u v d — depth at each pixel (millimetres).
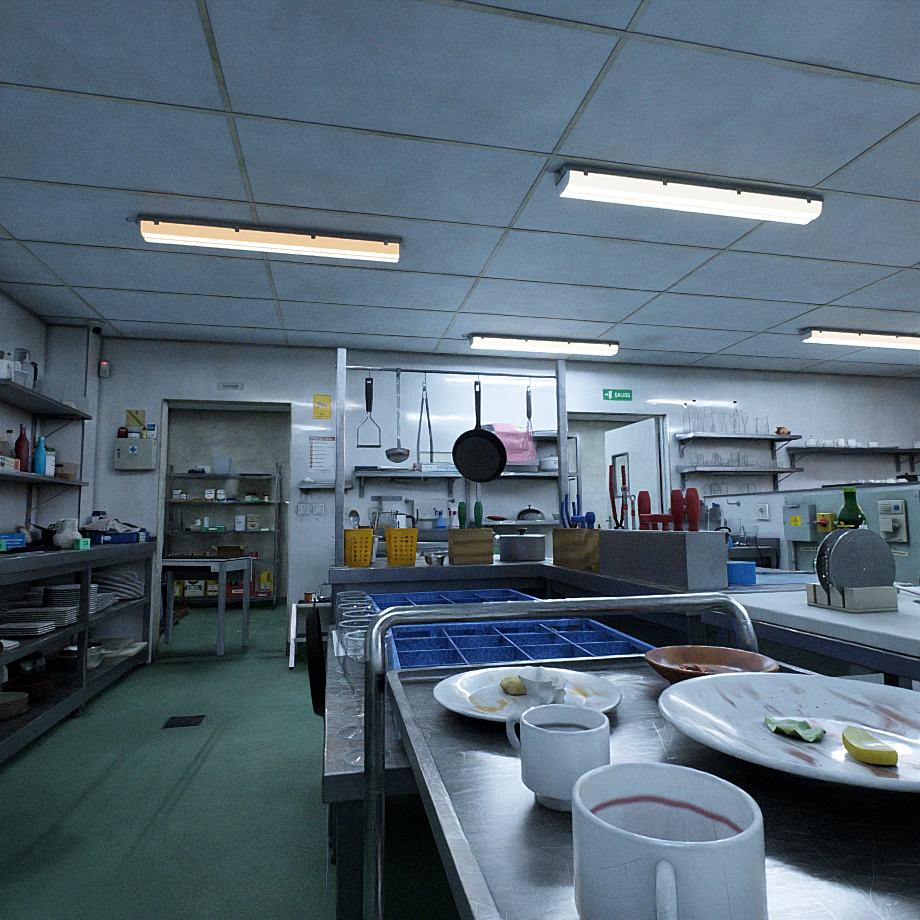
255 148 2349
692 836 312
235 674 4171
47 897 1697
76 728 3100
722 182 2621
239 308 4101
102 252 3235
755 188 2665
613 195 2553
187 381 4782
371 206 2791
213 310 4134
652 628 1534
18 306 3969
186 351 4803
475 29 1791
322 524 4900
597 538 1872
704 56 1905
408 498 5074
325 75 1969
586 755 400
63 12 1716
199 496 7607
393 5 1704
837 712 554
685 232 3076
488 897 292
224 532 7629
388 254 3100
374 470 4849
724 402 5835
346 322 4412
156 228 2846
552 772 400
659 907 224
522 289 3815
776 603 1098
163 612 6128
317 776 2485
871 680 2632
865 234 3118
